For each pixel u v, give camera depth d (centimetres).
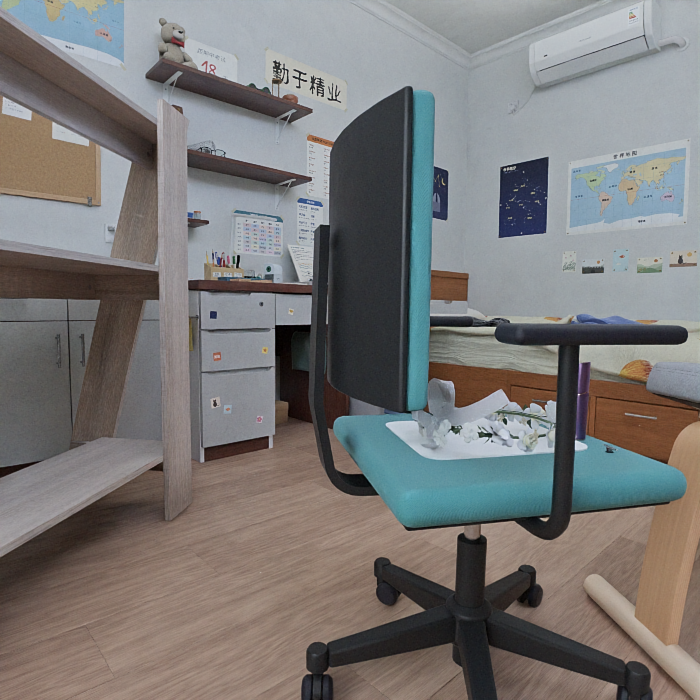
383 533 139.7
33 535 93.4
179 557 124.2
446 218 393.7
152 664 85.8
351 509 156.5
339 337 69.9
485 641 75.9
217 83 236.0
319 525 144.5
